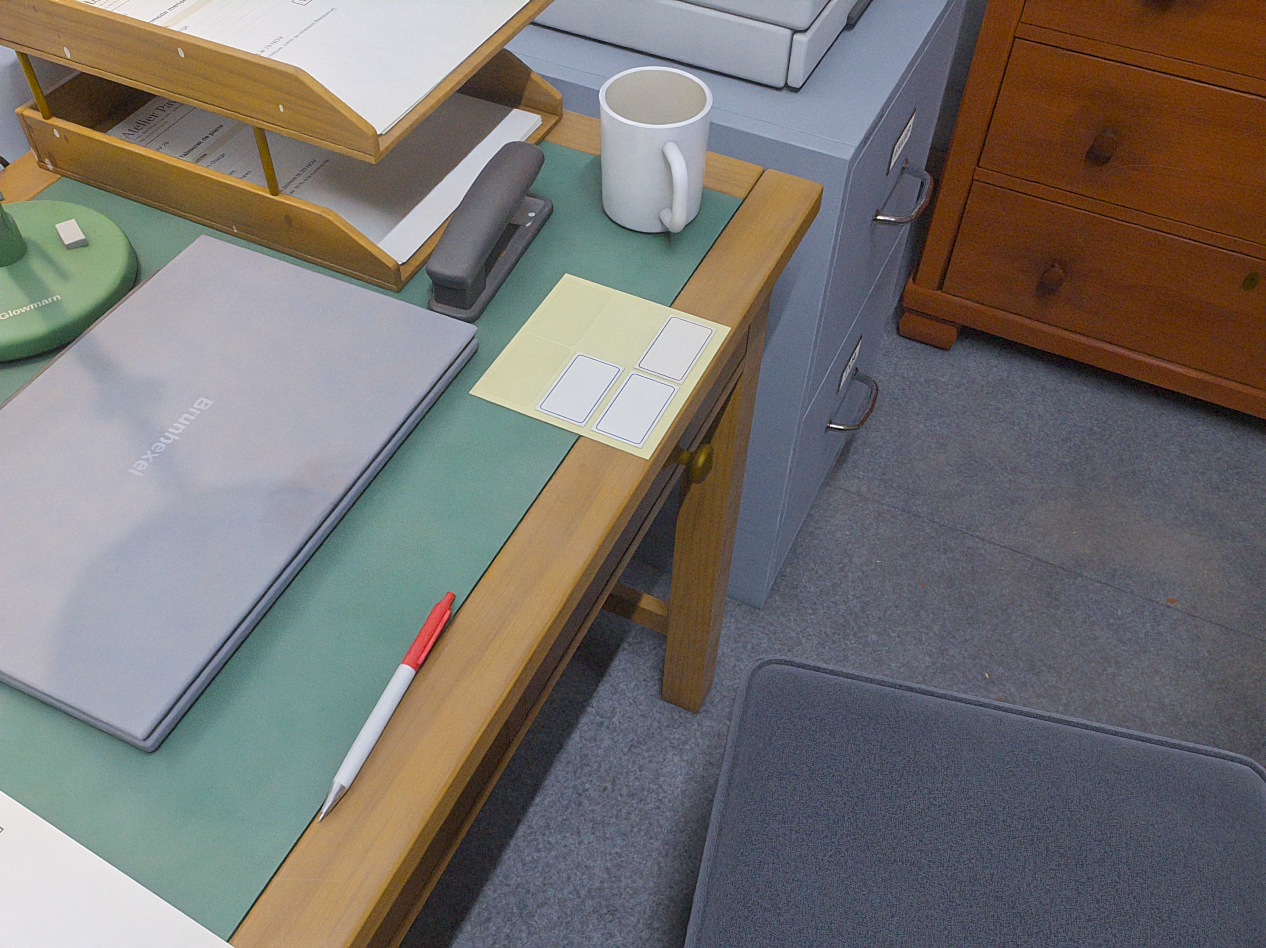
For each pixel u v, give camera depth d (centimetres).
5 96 91.3
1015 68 150.4
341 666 60.4
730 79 108.7
